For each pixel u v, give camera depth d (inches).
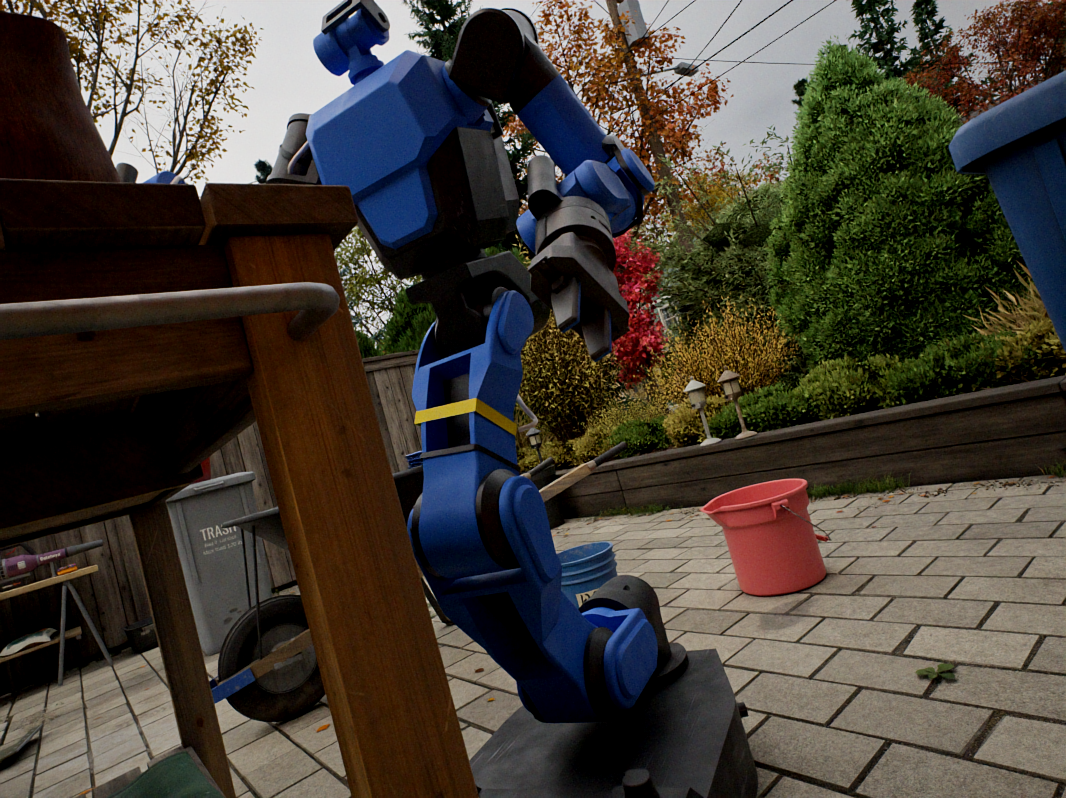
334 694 16.08
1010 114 29.43
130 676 138.55
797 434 124.87
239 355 16.25
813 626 65.52
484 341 40.47
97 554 176.12
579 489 180.58
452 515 34.59
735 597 80.53
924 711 46.18
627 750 39.39
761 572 77.18
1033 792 36.37
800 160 198.96
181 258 15.93
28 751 103.71
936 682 49.59
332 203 17.47
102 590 175.07
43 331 10.93
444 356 41.98
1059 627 52.51
